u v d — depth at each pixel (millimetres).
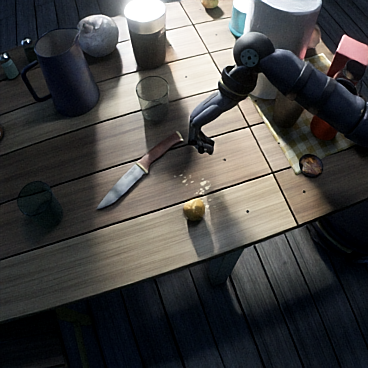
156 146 818
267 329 1335
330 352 1283
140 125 852
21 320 930
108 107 878
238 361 1285
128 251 723
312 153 814
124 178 787
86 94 827
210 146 700
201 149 699
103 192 779
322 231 1323
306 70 545
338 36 2033
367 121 537
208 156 814
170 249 724
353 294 1380
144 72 925
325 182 783
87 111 868
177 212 758
